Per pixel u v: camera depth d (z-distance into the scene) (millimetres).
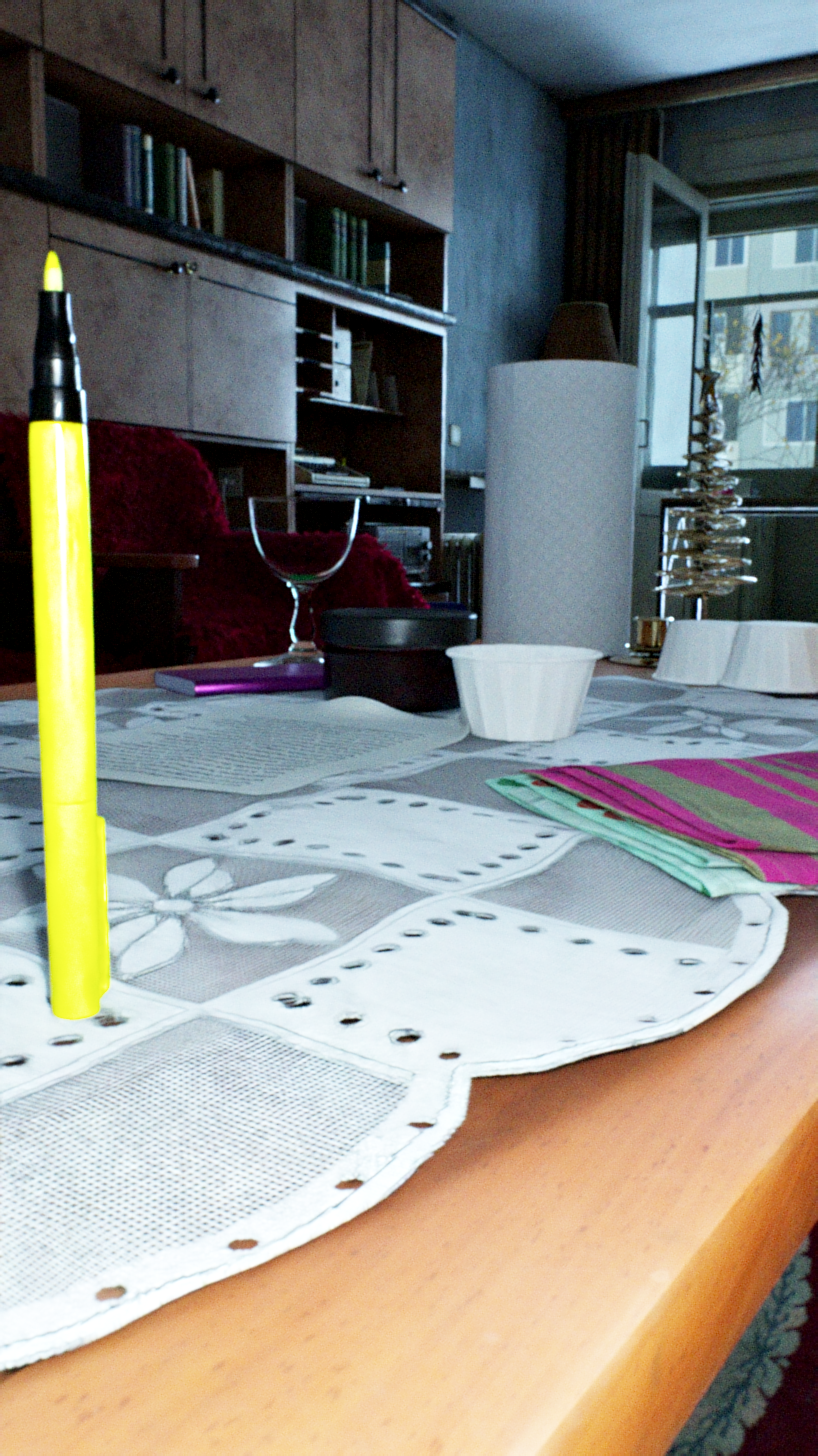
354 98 3536
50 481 222
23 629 2321
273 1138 193
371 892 316
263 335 3269
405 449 4263
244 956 276
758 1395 874
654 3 4644
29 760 504
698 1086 217
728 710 672
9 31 2481
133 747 542
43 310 221
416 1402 137
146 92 2824
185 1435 132
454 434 5073
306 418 4147
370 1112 207
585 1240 169
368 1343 147
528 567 983
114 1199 179
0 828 384
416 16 3782
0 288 2516
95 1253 166
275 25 3202
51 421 221
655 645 967
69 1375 141
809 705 692
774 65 5204
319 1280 159
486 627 1028
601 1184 184
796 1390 879
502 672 558
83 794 233
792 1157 202
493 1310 154
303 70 3320
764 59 5174
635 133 5584
